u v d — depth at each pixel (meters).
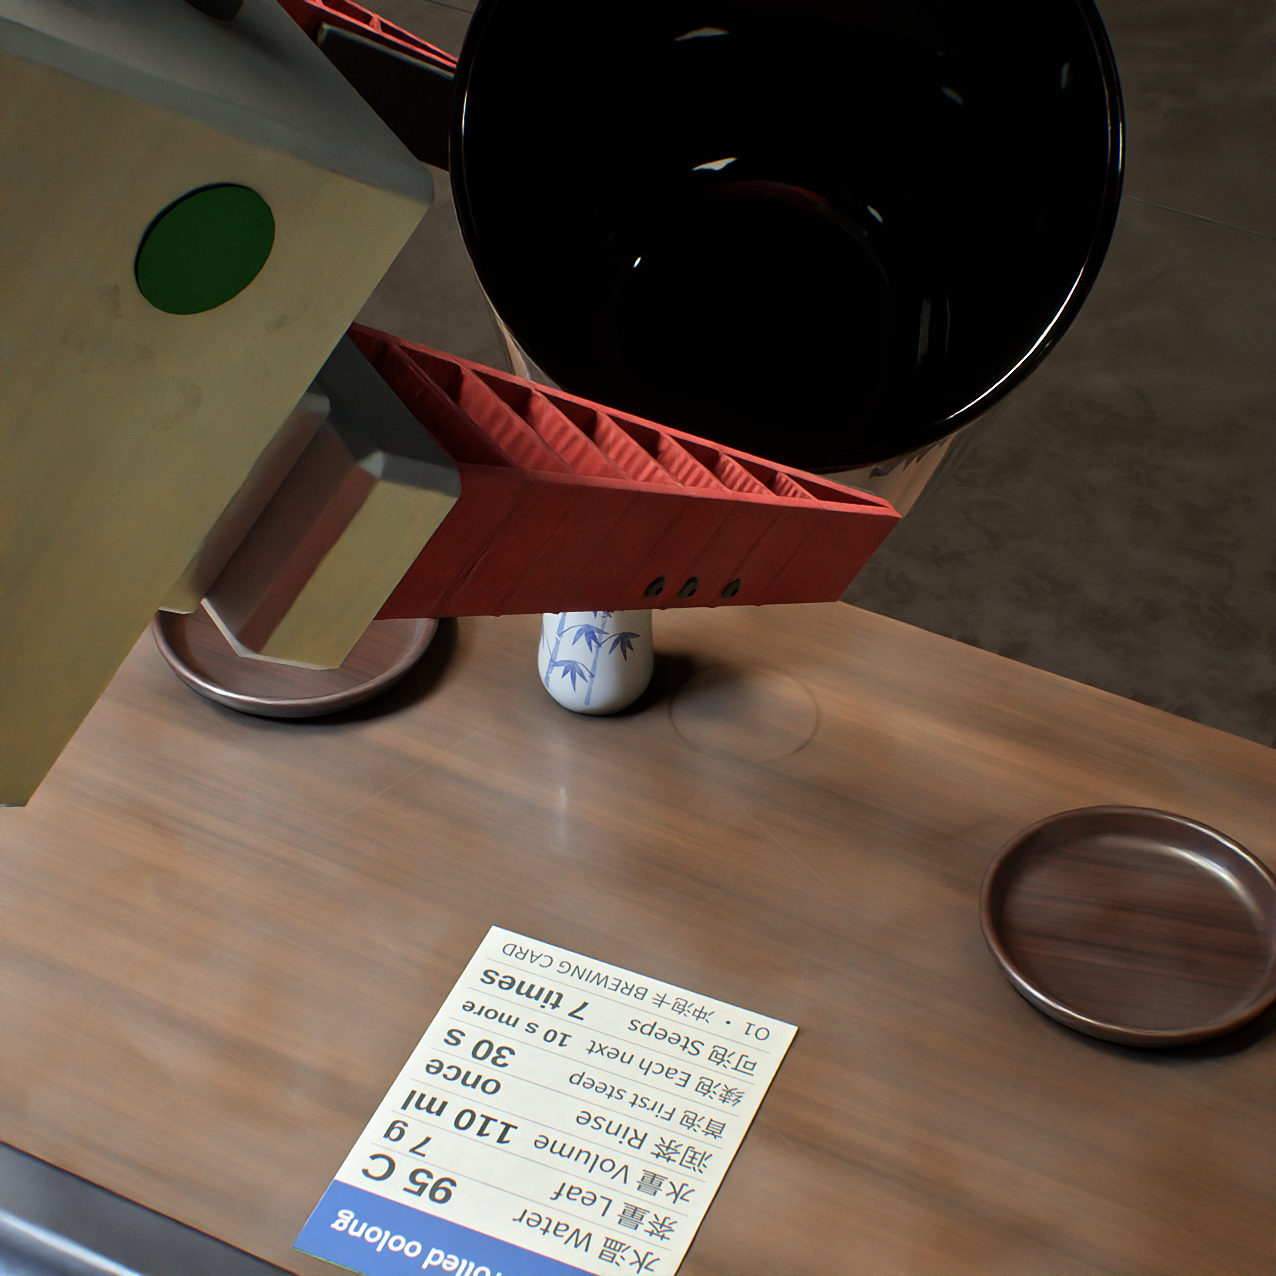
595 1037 0.789
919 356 0.426
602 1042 0.788
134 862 0.835
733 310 0.430
